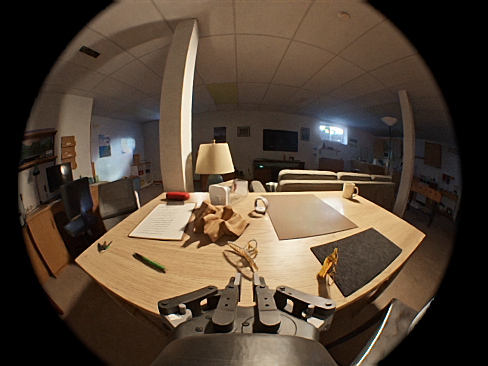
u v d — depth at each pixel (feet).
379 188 2.919
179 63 2.001
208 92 7.539
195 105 9.886
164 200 2.231
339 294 0.515
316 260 0.883
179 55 1.923
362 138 12.532
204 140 13.044
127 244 0.965
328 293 0.556
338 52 2.240
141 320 0.878
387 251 0.653
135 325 1.128
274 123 12.571
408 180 2.779
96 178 4.197
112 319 0.910
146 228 1.285
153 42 1.972
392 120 3.042
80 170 3.504
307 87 5.993
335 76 3.937
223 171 2.966
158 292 0.584
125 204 2.528
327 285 0.621
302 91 6.695
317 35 1.831
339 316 1.423
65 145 2.121
